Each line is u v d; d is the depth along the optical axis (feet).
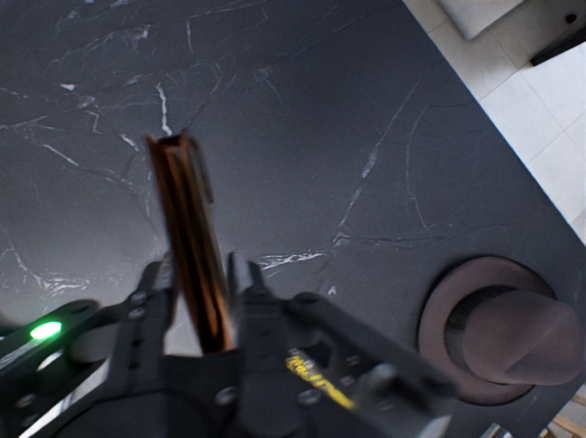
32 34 1.414
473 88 5.334
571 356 1.630
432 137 1.883
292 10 1.706
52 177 1.412
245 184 1.612
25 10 1.411
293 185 1.672
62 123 1.429
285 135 1.671
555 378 1.548
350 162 1.753
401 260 1.805
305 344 0.391
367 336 0.334
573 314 1.659
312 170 1.699
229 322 0.449
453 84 1.932
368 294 1.750
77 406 0.230
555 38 5.804
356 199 1.753
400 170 1.825
